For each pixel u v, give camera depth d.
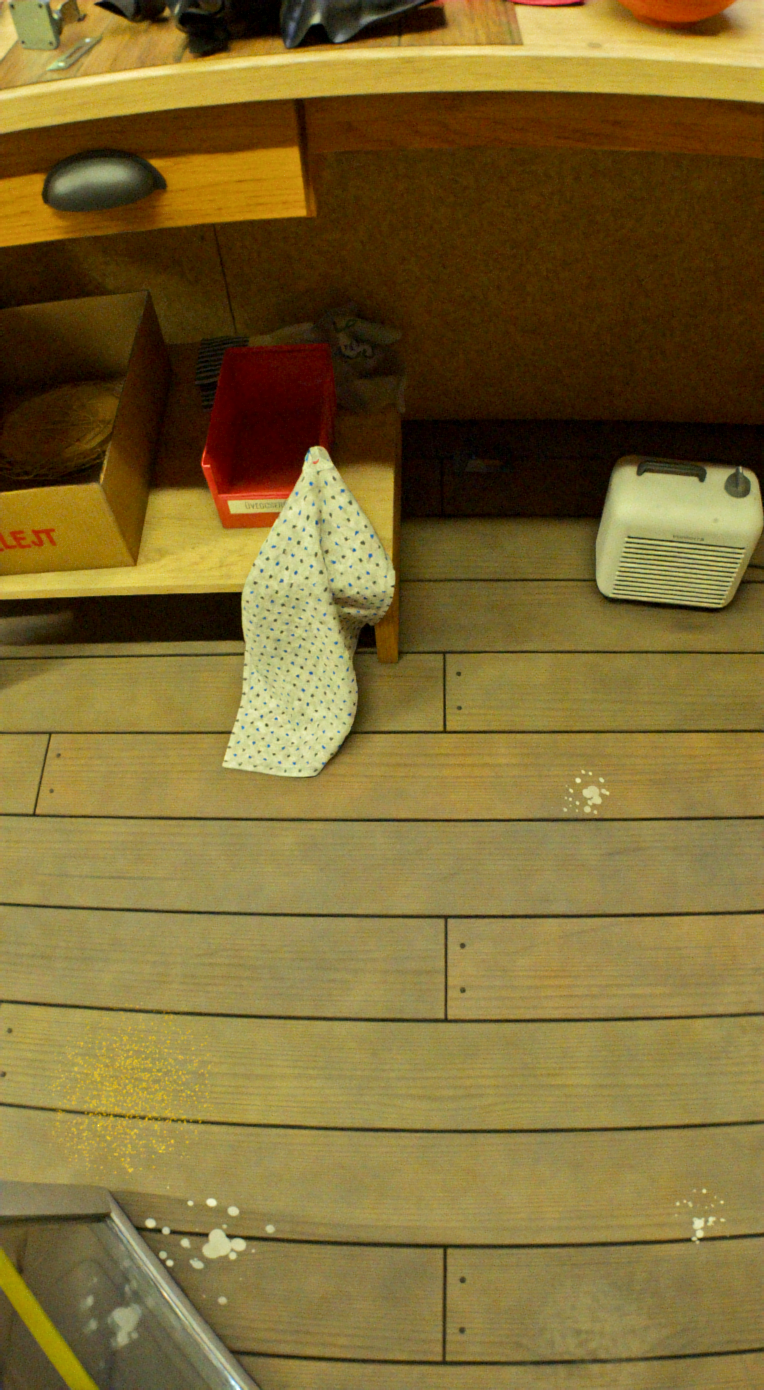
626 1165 1.005
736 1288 0.925
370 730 1.307
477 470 1.531
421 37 0.536
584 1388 0.885
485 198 1.200
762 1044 1.061
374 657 1.366
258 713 1.325
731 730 1.277
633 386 1.500
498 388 1.521
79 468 1.273
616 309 1.360
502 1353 0.911
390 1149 1.031
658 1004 1.096
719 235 1.224
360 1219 0.993
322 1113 1.057
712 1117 1.024
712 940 1.131
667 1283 0.935
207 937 1.170
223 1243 0.984
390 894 1.187
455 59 0.529
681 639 1.353
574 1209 0.984
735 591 1.320
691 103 0.573
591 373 1.481
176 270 1.316
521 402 1.547
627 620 1.374
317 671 1.251
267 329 1.420
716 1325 0.906
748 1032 1.070
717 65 0.517
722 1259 0.942
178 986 1.140
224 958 1.156
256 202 0.650
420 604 1.408
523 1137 1.029
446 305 1.372
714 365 1.445
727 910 1.148
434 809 1.242
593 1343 0.909
